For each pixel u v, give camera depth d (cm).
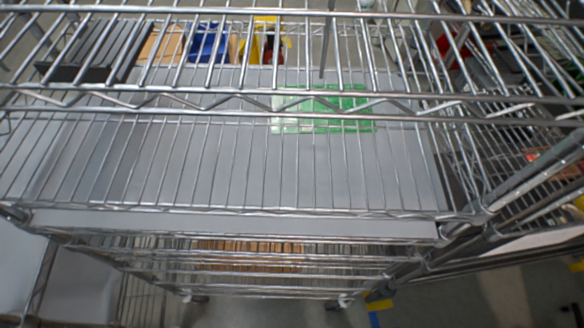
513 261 133.9
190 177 57.3
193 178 57.2
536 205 55.2
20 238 61.8
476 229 92.4
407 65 71.1
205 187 56.2
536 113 196.7
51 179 56.8
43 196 54.8
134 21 62.0
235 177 57.4
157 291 154.3
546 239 79.5
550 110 84.4
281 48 245.4
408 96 21.7
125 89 21.9
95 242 96.3
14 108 24.2
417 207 54.2
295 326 146.0
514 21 17.6
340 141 62.3
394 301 152.4
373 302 152.1
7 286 56.6
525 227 105.7
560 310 149.9
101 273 91.0
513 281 157.9
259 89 21.8
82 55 55.9
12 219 49.9
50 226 52.4
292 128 63.9
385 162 59.5
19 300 55.3
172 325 145.8
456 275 132.6
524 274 159.9
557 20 17.5
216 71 73.8
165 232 52.0
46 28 278.6
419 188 56.4
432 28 227.8
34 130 77.5
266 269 123.4
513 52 24.0
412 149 61.3
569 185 48.7
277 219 52.8
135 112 24.2
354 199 55.1
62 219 52.4
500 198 37.7
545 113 22.9
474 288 155.9
